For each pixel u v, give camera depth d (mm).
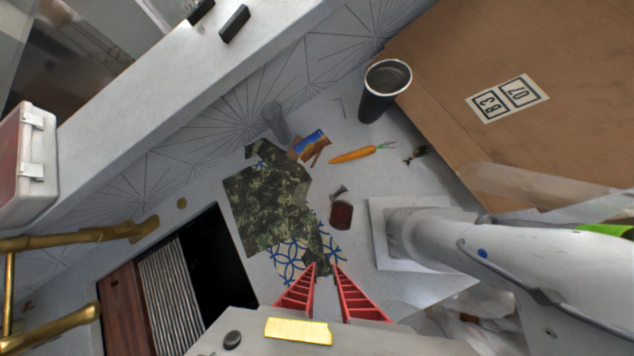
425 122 363
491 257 156
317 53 369
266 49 271
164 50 335
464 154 329
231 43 285
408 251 288
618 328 92
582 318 101
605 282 99
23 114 329
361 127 447
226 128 426
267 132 524
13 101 457
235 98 361
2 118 434
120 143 309
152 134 298
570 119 269
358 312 79
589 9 267
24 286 588
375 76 352
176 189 556
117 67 762
